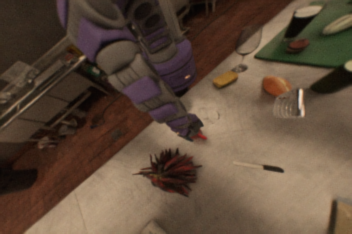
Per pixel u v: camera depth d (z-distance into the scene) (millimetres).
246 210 353
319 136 366
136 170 549
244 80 549
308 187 328
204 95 594
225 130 480
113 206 513
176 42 629
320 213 301
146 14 333
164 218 422
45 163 2244
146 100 233
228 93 549
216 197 394
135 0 280
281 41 554
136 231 437
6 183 1809
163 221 419
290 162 365
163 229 409
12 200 2115
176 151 496
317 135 369
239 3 2218
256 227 331
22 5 1416
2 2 1329
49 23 1635
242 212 355
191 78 734
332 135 357
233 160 423
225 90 562
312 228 295
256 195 360
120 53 186
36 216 1736
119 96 2301
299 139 381
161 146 556
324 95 409
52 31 1702
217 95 566
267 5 1910
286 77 484
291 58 499
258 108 470
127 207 488
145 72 198
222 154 445
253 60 579
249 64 577
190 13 2759
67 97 1828
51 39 1750
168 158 433
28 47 1669
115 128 1951
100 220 506
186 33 2438
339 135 351
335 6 531
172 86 739
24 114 1640
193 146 499
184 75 667
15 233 1741
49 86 1577
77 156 1992
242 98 513
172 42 542
